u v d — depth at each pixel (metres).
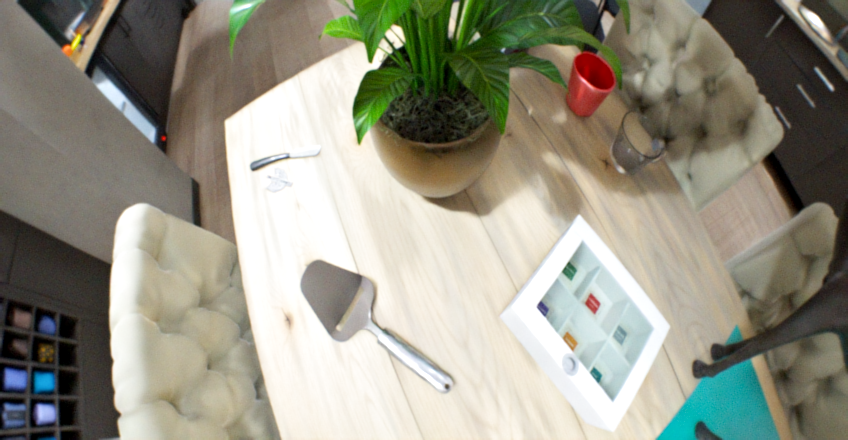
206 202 1.527
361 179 0.582
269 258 0.538
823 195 0.915
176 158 1.690
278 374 0.462
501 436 0.409
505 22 0.321
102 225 0.877
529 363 0.445
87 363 0.724
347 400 0.444
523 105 0.622
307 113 0.658
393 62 0.443
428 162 0.392
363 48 0.724
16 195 0.499
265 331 0.490
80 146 0.668
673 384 0.397
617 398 0.335
